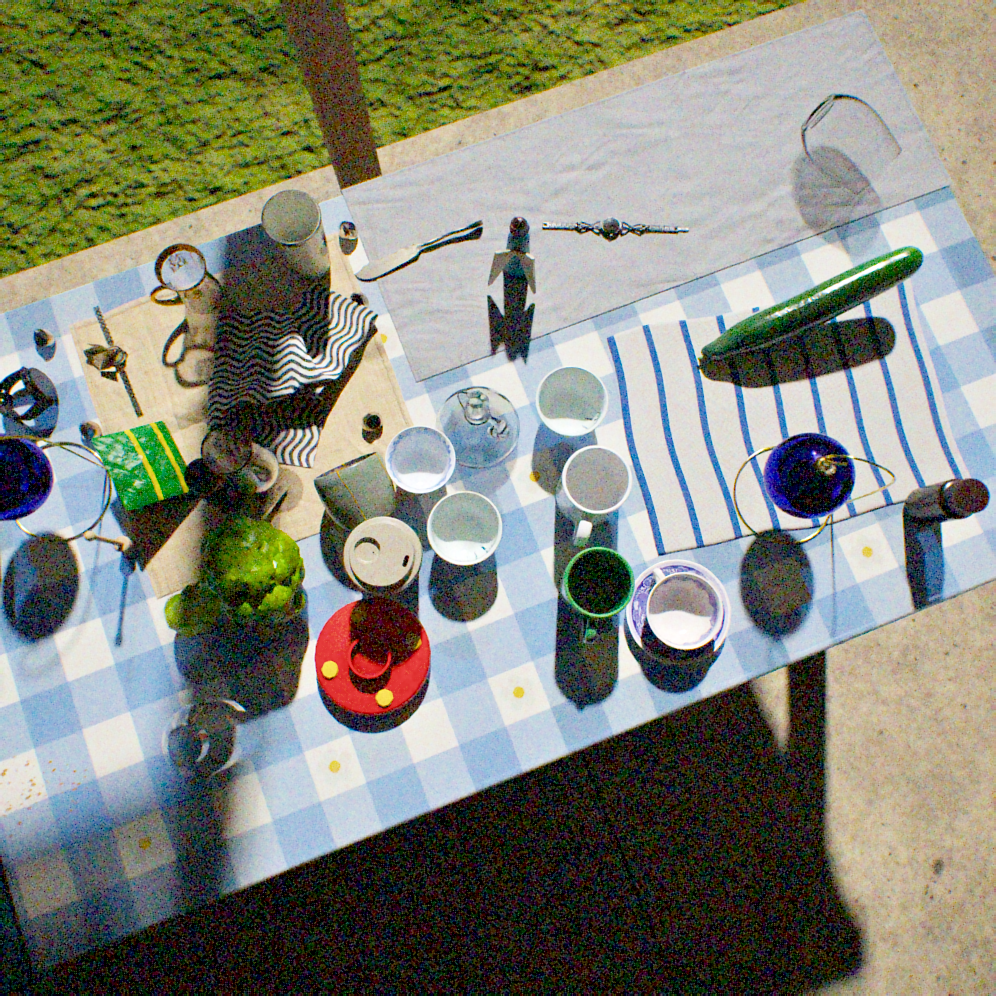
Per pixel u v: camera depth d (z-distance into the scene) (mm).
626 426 1047
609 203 1097
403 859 1668
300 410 1043
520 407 1051
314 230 1044
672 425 1049
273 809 966
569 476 1027
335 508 948
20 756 971
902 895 1673
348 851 1669
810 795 1702
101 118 1959
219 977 1627
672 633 993
